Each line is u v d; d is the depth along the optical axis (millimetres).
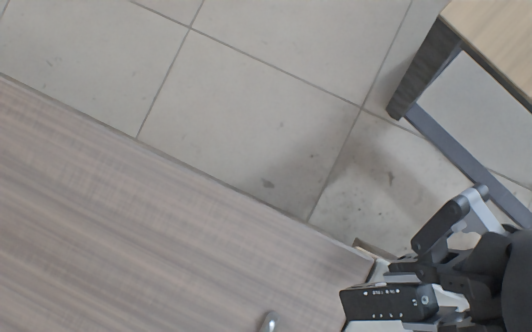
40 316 745
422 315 499
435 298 504
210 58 1710
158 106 1712
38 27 1743
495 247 424
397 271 513
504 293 399
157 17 1724
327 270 728
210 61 1709
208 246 737
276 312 729
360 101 1681
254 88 1699
